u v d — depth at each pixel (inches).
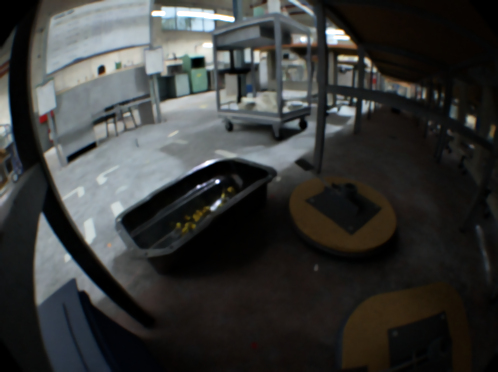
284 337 11.41
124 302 9.52
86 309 5.50
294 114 43.97
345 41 267.90
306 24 291.18
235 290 15.18
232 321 12.76
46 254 15.71
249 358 10.11
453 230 16.71
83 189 31.56
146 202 18.55
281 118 40.18
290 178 30.12
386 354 6.96
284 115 40.60
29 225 2.07
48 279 12.46
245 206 20.70
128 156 44.67
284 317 12.86
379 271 15.03
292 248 18.80
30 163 3.69
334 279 15.27
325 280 15.33
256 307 13.77
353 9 16.24
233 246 19.41
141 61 162.21
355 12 17.18
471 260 11.57
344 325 10.31
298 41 67.32
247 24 31.29
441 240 16.03
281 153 38.47
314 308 13.21
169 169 35.25
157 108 74.32
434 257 14.40
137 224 18.14
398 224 19.84
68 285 5.99
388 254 16.47
